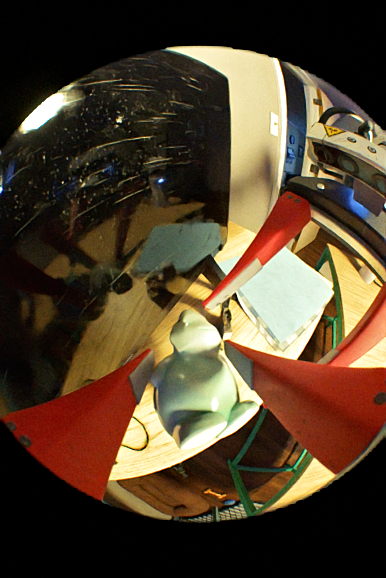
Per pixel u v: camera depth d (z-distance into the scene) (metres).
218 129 0.112
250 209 0.573
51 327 0.063
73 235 0.062
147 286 0.142
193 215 0.159
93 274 0.085
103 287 0.096
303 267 0.319
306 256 1.534
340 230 0.071
